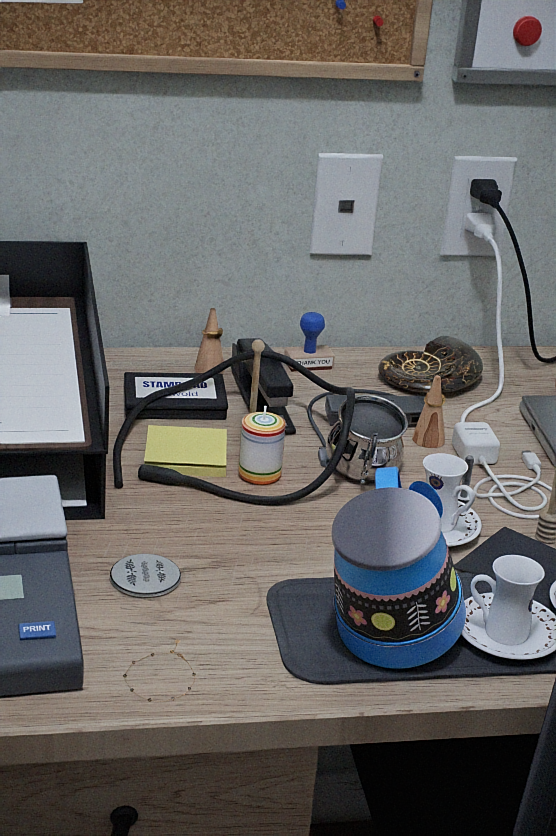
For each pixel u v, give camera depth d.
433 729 1.013
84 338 1.354
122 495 1.232
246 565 1.149
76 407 1.218
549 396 1.431
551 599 1.111
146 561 1.132
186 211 1.463
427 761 1.375
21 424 1.183
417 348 1.559
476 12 1.395
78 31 1.343
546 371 1.531
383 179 1.484
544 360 1.529
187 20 1.356
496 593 1.057
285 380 1.337
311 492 1.238
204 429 1.333
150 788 1.020
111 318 1.508
